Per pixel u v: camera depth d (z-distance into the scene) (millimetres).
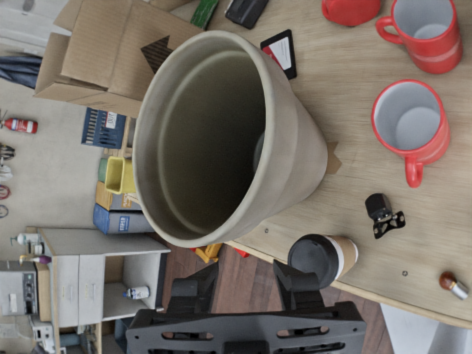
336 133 432
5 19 940
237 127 493
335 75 440
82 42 397
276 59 516
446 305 294
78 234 2064
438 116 326
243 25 557
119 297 2220
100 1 401
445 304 296
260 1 538
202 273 240
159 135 436
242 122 491
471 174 295
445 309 294
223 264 1817
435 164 329
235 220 266
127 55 462
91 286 1750
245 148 516
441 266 309
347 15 392
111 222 2077
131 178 740
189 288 202
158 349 180
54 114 1965
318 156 378
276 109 252
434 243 319
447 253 306
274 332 161
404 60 364
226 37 301
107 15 418
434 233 321
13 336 1794
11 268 1464
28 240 1753
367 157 396
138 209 2242
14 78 1433
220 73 402
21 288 1482
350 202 407
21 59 1409
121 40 449
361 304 1204
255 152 525
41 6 860
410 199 348
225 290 1782
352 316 166
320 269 316
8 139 1734
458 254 296
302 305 183
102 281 1825
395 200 362
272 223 497
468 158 299
